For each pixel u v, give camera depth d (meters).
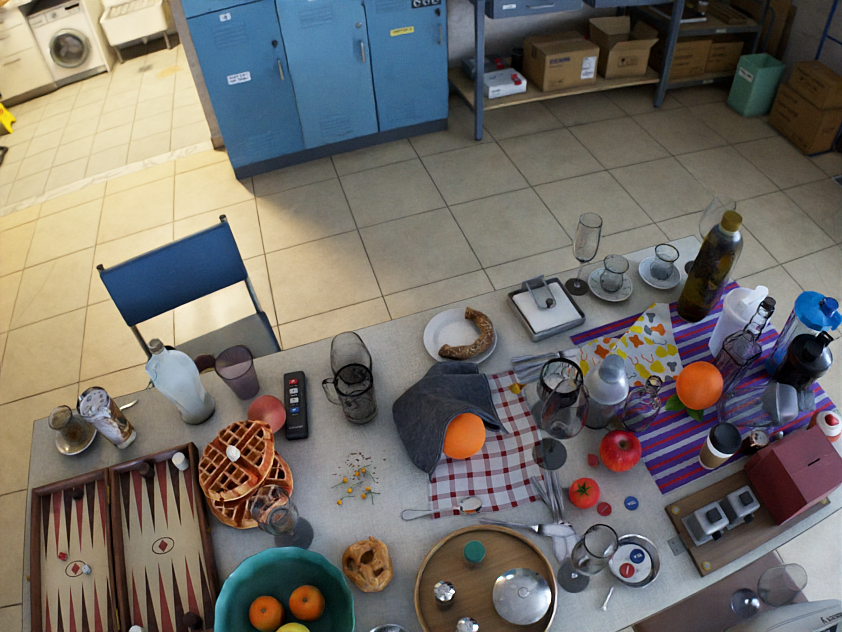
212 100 2.573
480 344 1.201
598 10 3.290
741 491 0.915
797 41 3.087
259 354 1.602
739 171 2.817
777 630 0.816
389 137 3.105
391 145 3.106
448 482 1.046
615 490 1.008
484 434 1.030
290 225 2.708
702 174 2.806
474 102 2.925
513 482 1.036
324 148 3.029
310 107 2.777
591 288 1.314
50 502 1.036
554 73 2.962
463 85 3.129
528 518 0.989
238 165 2.890
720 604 1.062
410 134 3.132
